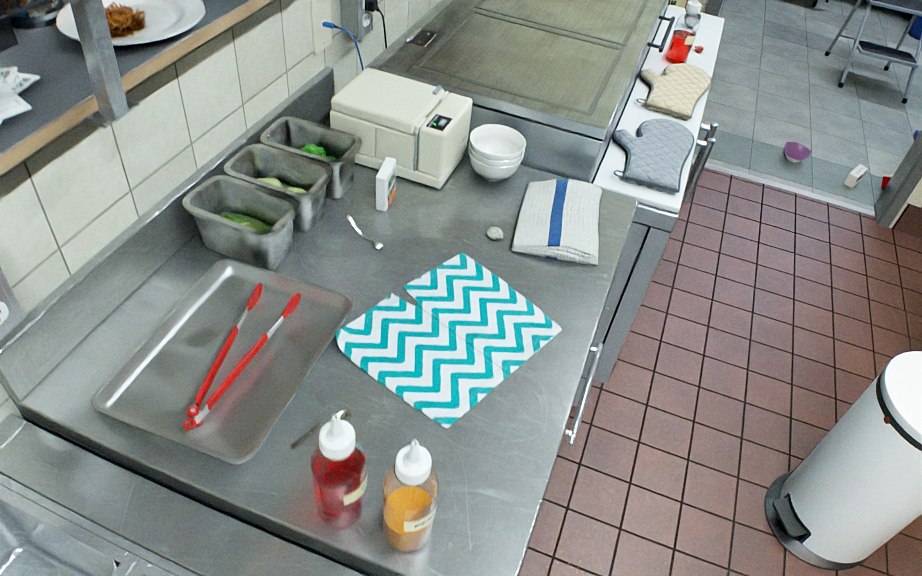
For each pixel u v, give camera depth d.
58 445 0.882
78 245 0.945
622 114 1.670
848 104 3.868
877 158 3.450
